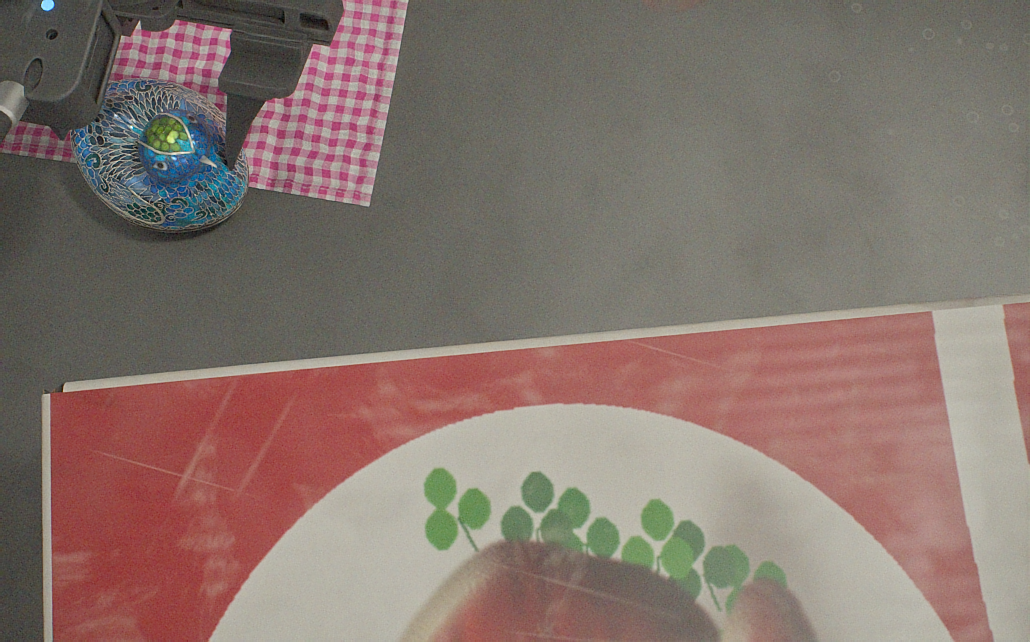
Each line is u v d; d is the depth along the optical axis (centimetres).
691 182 61.7
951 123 62.3
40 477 58.7
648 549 41.1
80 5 42.7
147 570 41.1
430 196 61.6
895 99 62.6
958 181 61.6
